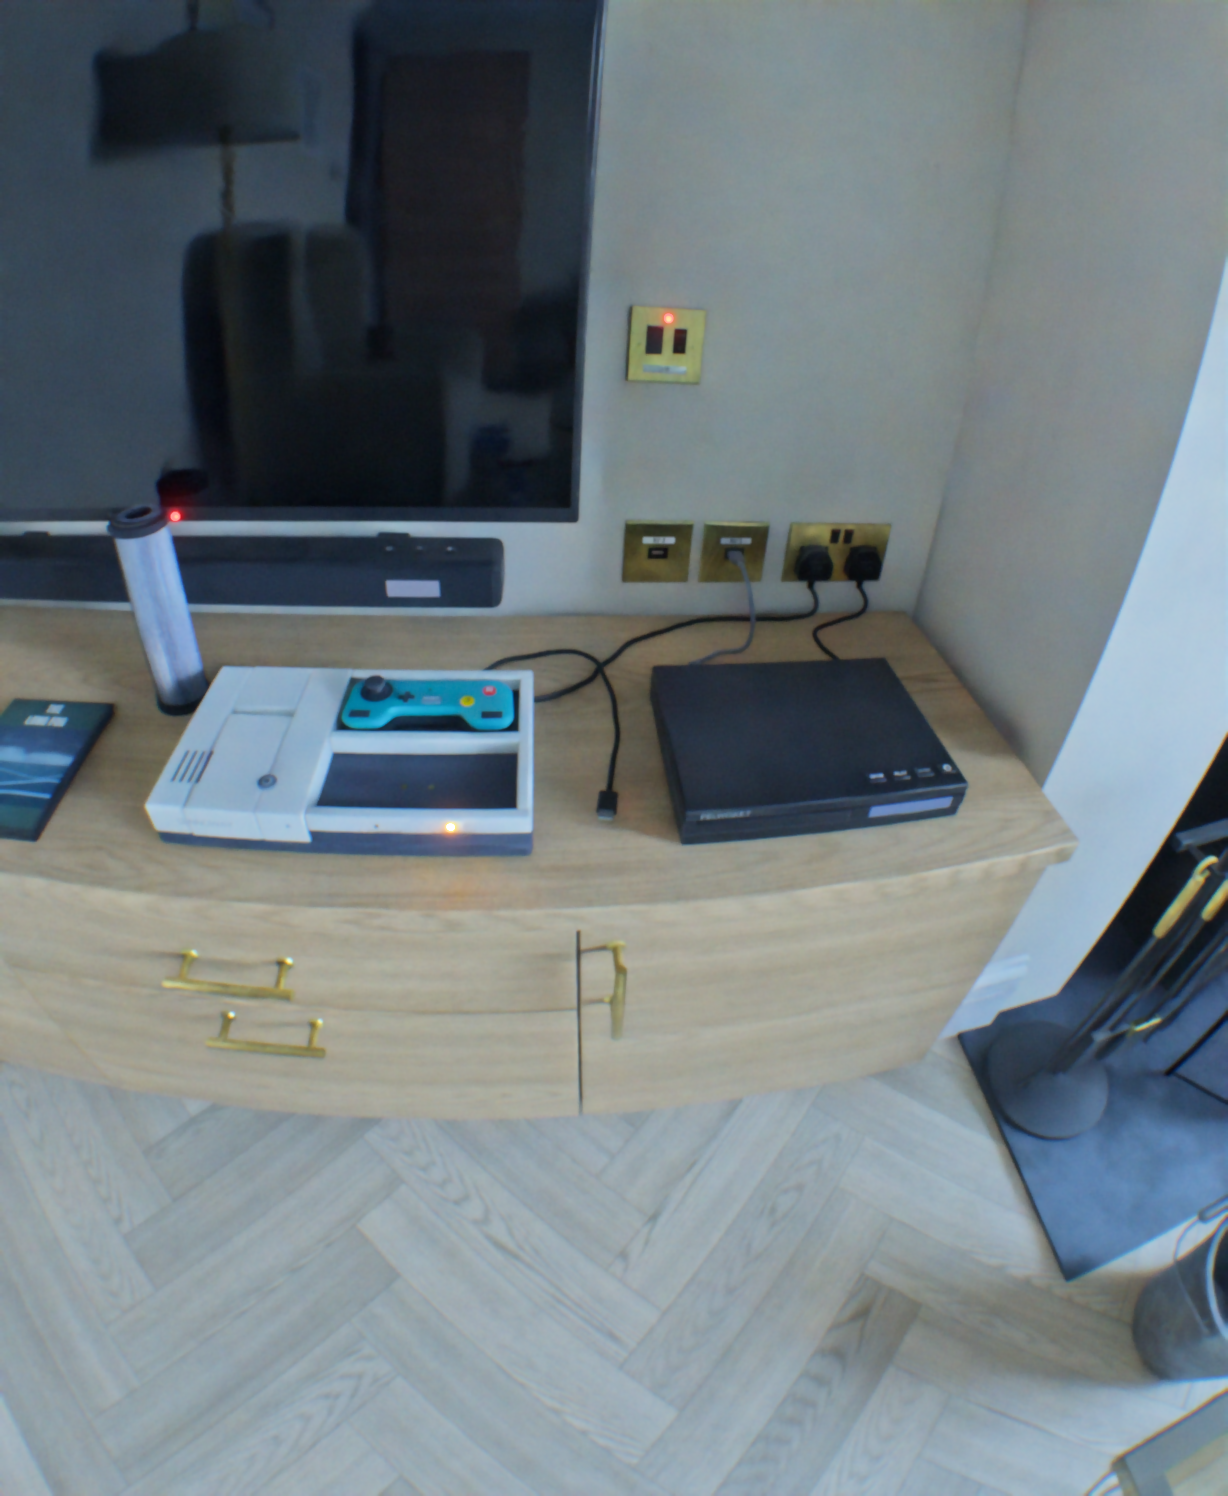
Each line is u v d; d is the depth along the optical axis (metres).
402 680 0.666
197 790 0.507
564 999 0.614
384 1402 0.442
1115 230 0.594
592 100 0.542
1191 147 0.484
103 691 0.660
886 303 0.814
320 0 0.463
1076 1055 0.731
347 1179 0.689
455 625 0.864
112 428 0.586
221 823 0.499
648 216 0.732
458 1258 0.625
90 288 0.525
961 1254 0.646
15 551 0.679
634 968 0.603
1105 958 1.063
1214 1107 0.772
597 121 0.551
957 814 0.639
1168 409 0.549
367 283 0.579
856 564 0.939
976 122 0.727
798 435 0.873
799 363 0.832
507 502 0.692
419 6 0.482
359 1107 0.693
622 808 0.624
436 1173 0.722
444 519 0.690
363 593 0.760
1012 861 0.593
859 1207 0.718
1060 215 0.672
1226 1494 0.265
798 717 0.690
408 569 0.756
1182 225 0.510
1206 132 0.465
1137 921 1.087
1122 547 0.612
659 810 0.626
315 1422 0.399
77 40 0.424
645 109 0.679
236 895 0.480
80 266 0.514
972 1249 0.650
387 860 0.539
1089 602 0.657
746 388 0.836
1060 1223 0.659
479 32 0.500
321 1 0.464
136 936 0.507
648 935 0.581
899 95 0.704
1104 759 0.713
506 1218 0.682
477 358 0.625
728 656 0.857
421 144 0.535
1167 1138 0.744
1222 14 0.415
